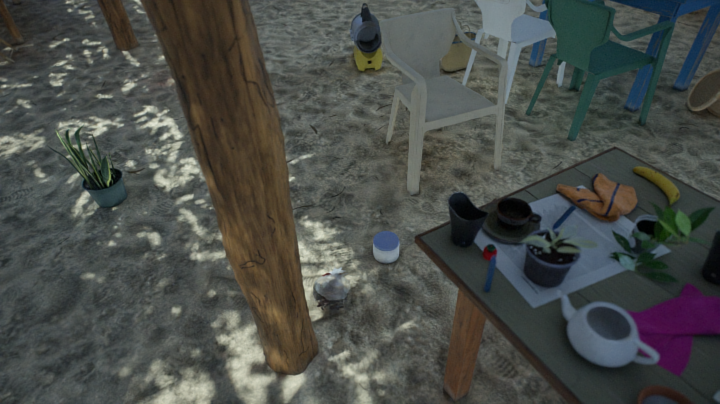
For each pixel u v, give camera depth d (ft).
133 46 13.724
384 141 9.720
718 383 2.987
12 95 11.838
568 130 9.822
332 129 10.172
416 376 5.701
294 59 13.098
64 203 8.503
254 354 5.928
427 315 6.363
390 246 6.919
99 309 6.668
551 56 9.485
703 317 3.336
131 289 6.921
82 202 8.508
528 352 3.180
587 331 3.010
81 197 8.612
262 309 4.986
